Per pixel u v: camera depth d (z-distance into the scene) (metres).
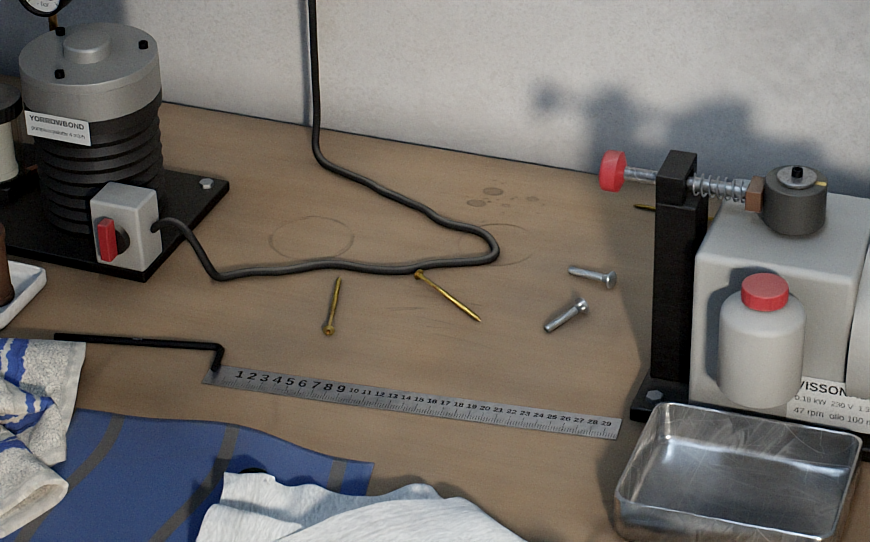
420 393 1.489
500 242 1.685
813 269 1.382
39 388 1.452
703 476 1.408
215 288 1.606
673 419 1.436
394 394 1.486
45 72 1.591
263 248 1.663
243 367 1.511
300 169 1.783
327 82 1.841
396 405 1.474
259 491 1.352
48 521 1.334
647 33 1.732
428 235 1.691
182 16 1.854
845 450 1.408
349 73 1.831
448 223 1.699
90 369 1.498
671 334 1.476
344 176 1.769
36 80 1.582
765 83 1.722
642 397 1.476
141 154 1.635
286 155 1.805
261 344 1.539
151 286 1.605
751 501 1.384
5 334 1.534
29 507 1.340
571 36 1.753
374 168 1.789
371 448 1.428
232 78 1.869
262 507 1.349
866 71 1.692
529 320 1.583
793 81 1.714
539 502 1.381
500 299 1.608
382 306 1.593
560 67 1.769
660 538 1.334
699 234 1.449
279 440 1.431
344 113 1.851
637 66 1.748
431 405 1.476
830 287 1.378
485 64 1.788
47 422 1.396
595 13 1.737
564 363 1.532
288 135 1.838
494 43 1.776
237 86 1.871
